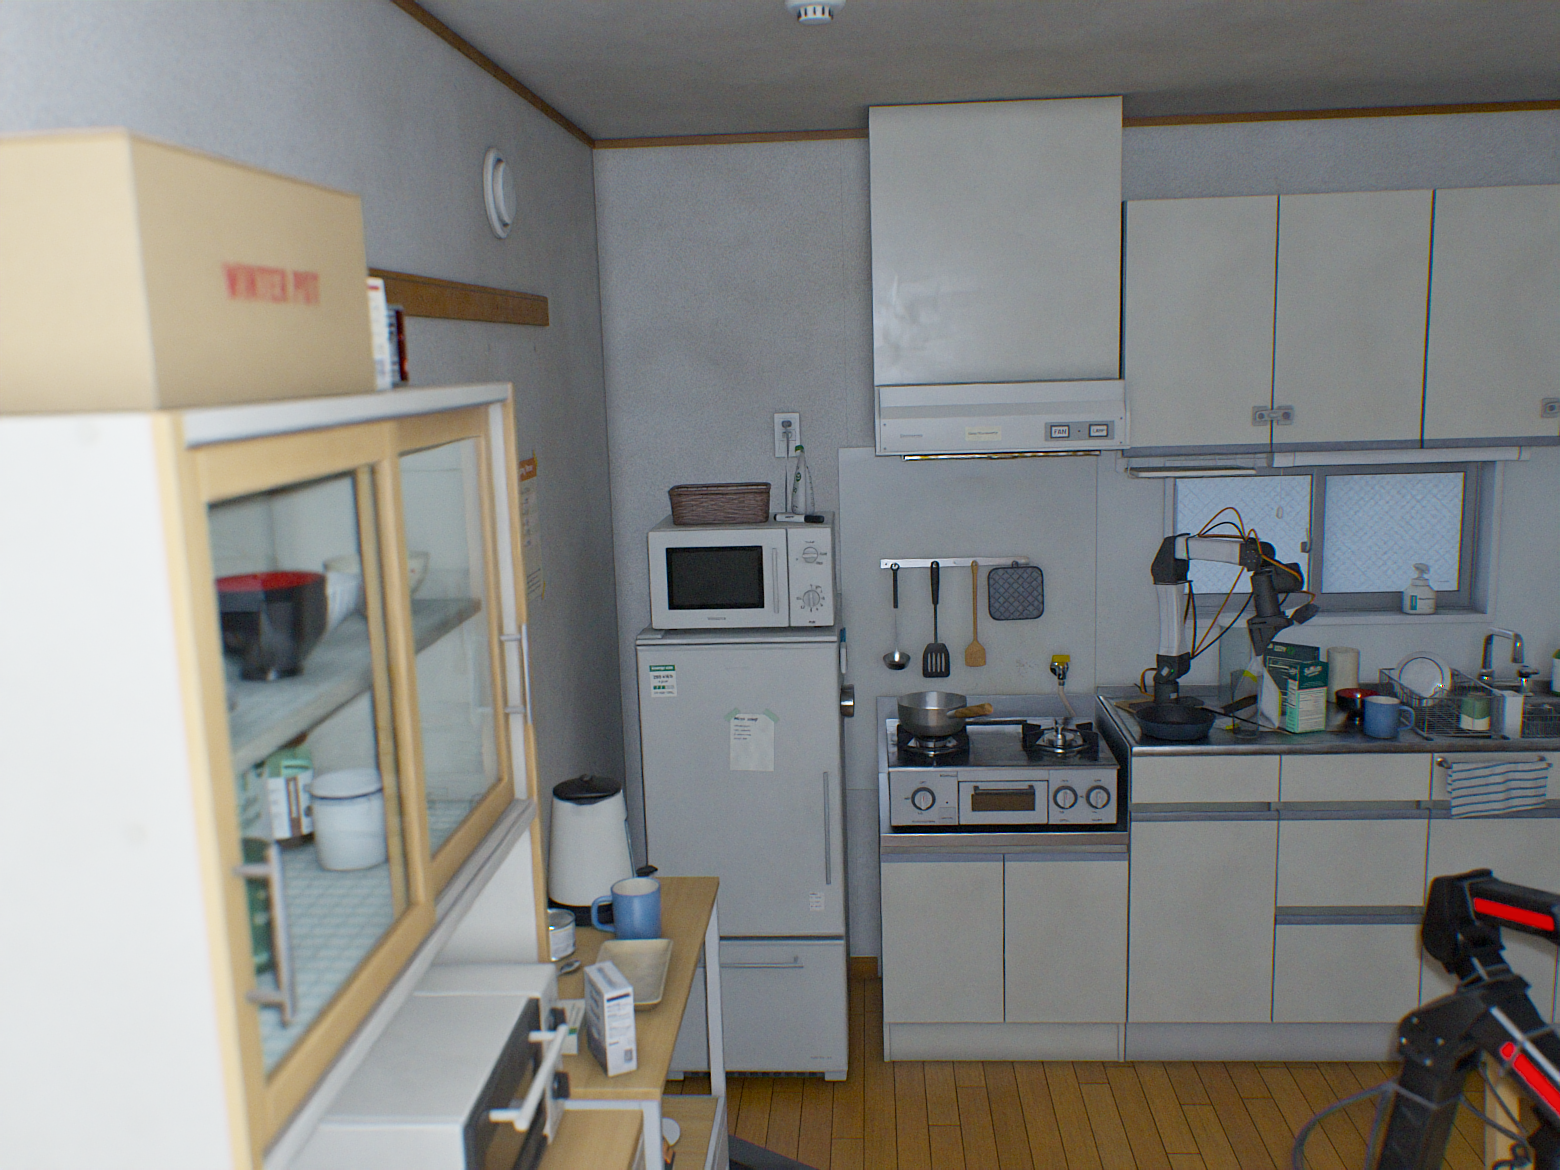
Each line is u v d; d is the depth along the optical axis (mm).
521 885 1678
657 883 2257
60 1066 882
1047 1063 3516
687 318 3728
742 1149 3074
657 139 3641
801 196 3653
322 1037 1024
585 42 2523
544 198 3100
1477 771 3257
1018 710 3852
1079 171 3267
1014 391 3231
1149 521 3746
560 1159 1637
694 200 3672
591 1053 1884
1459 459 3379
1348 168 3558
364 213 1980
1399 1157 1495
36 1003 875
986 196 3290
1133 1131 3201
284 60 1716
